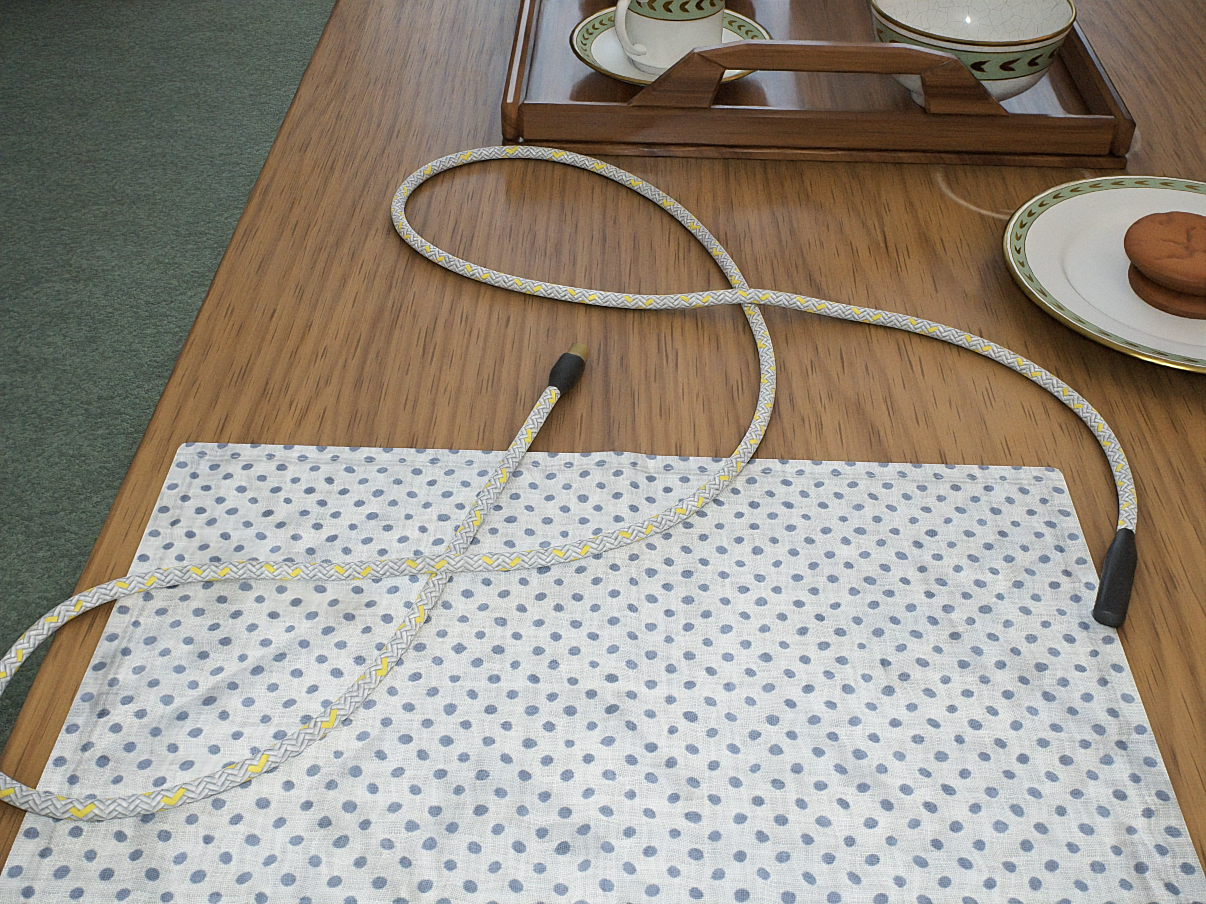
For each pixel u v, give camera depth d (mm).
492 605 494
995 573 510
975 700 464
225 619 487
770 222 702
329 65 834
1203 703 466
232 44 1941
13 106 1787
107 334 1406
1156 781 440
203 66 1886
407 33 871
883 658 478
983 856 418
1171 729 457
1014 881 412
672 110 736
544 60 830
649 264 670
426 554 514
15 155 1688
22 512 1202
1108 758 447
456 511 532
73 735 448
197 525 524
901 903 405
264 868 411
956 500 541
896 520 532
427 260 670
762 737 451
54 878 408
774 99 794
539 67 822
